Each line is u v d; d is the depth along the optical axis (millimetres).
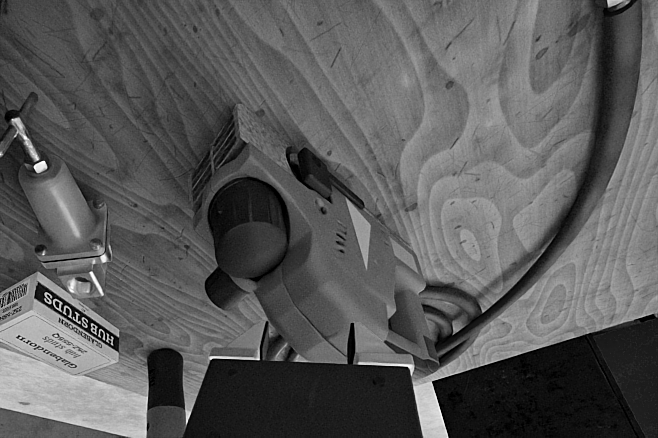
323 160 300
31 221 335
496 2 225
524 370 1593
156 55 233
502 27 235
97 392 2647
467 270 433
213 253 384
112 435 593
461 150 301
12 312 392
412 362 201
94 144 278
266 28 225
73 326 422
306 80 250
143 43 228
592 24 238
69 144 277
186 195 321
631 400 1884
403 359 203
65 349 447
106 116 261
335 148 292
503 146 302
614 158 305
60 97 250
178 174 303
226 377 204
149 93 250
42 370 2302
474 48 243
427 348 344
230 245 250
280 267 280
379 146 293
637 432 1350
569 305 514
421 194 335
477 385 1694
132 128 269
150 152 285
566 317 542
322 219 270
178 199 324
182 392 544
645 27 242
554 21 235
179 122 267
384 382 183
